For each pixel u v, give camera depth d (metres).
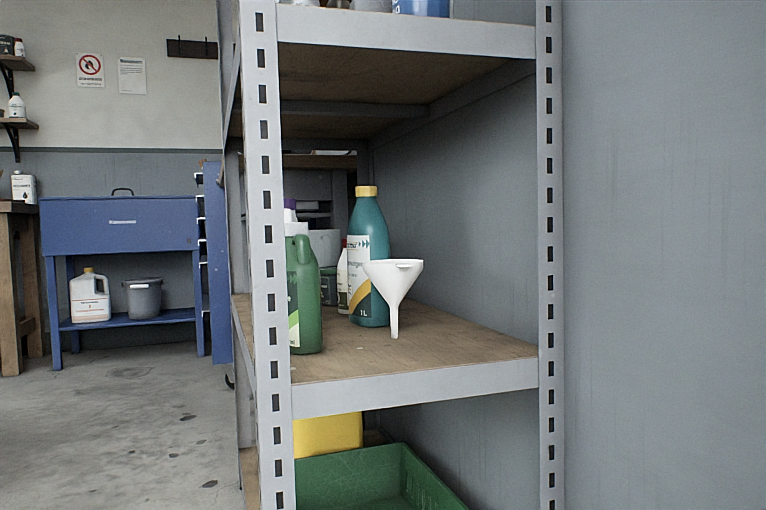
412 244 1.264
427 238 1.175
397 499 1.188
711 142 0.503
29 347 3.056
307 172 1.601
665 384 0.569
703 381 0.524
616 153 0.621
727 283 0.495
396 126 1.315
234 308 1.251
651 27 0.564
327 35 0.616
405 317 1.037
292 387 0.627
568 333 0.721
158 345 3.294
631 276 0.608
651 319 0.583
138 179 3.269
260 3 0.590
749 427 0.481
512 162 0.833
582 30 0.666
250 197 0.598
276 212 0.608
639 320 0.599
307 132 1.410
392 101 1.071
